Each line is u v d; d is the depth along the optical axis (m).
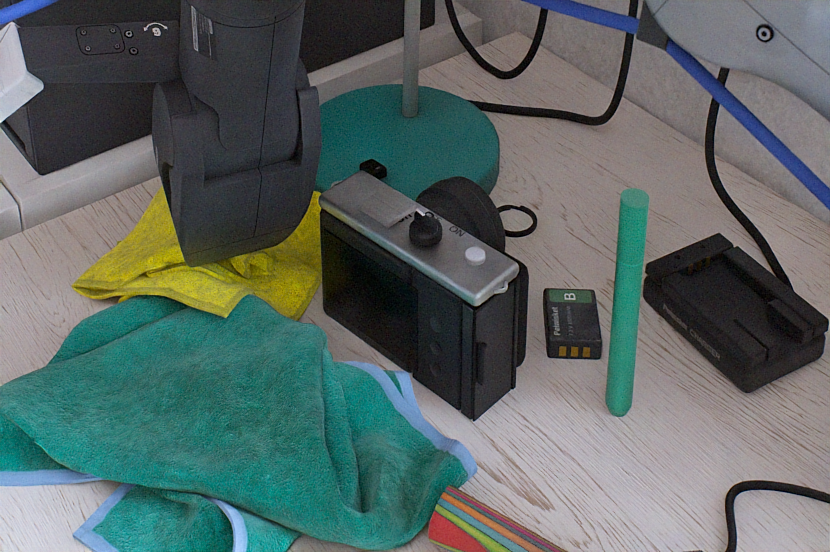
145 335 0.755
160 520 0.666
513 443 0.709
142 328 0.761
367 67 1.054
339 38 1.045
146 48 0.700
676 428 0.718
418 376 0.744
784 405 0.733
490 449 0.706
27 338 0.785
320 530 0.638
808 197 0.886
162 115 0.720
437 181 0.874
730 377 0.741
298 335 0.723
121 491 0.682
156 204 0.859
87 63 0.682
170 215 0.836
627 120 0.978
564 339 0.757
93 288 0.808
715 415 0.726
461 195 0.782
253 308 0.760
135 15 0.923
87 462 0.682
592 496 0.679
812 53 0.461
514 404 0.733
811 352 0.750
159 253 0.799
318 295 0.813
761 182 0.918
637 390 0.742
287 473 0.651
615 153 0.941
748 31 0.467
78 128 0.928
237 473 0.653
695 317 0.757
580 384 0.746
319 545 0.655
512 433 0.715
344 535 0.633
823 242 0.854
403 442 0.703
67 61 0.679
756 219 0.875
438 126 0.931
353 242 0.749
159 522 0.665
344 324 0.783
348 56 1.058
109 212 0.889
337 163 0.893
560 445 0.708
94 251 0.854
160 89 0.713
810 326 0.742
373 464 0.675
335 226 0.757
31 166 0.937
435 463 0.687
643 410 0.729
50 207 0.919
